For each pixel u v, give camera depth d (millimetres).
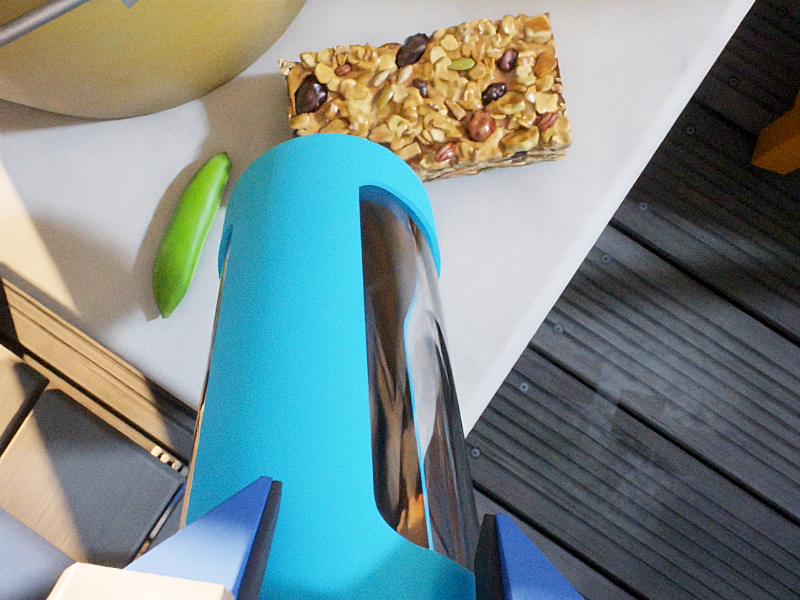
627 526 924
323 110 381
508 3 413
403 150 376
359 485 173
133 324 423
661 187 929
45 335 973
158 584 121
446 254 413
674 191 928
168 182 423
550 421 933
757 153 884
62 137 427
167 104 410
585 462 929
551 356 935
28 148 428
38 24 217
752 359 919
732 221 923
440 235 413
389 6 417
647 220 929
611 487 927
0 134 430
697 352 923
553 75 379
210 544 139
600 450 928
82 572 121
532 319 411
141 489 697
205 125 422
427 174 390
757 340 919
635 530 924
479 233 412
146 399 964
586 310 932
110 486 699
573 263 411
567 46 411
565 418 931
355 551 160
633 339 928
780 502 913
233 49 381
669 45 407
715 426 920
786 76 922
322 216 251
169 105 413
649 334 927
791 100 921
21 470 704
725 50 927
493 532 162
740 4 407
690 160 927
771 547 913
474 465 937
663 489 923
